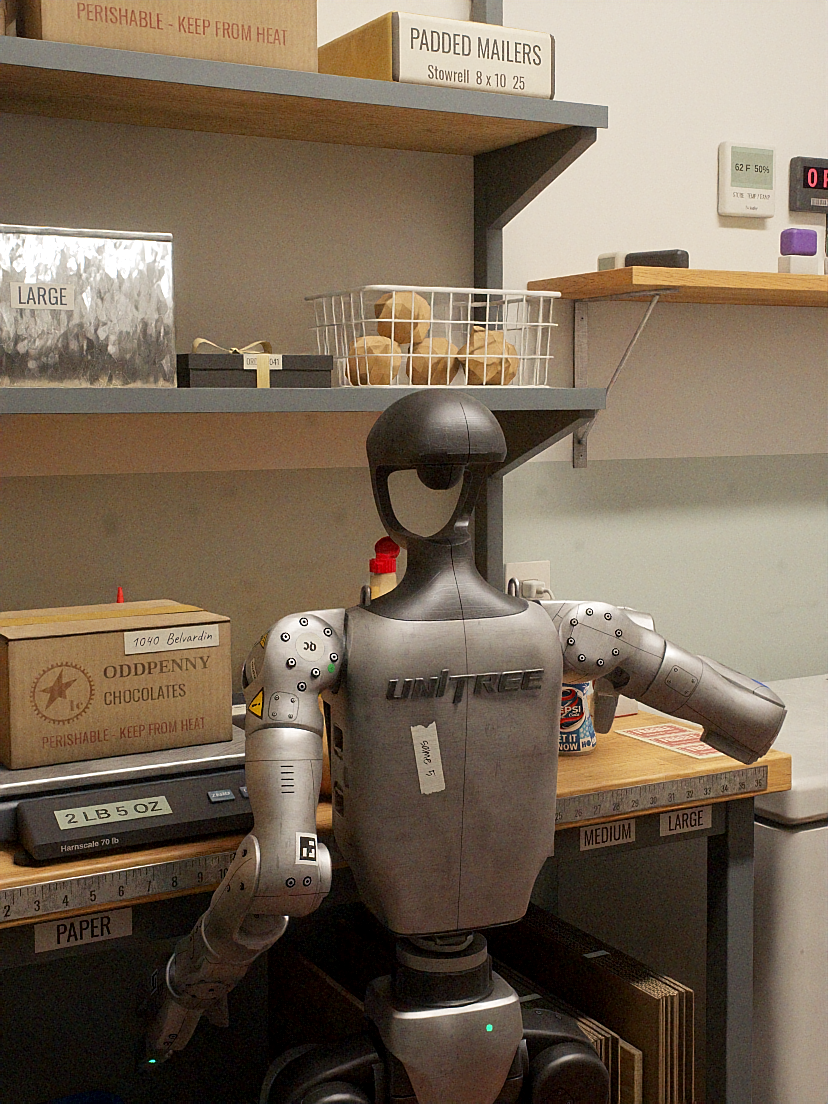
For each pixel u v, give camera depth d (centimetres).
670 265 215.7
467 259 220.7
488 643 127.8
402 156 214.0
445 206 218.1
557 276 228.7
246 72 168.5
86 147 191.7
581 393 194.7
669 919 198.9
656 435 240.6
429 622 126.5
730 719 136.8
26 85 169.5
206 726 149.3
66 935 133.3
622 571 239.6
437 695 125.9
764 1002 183.0
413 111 185.0
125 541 198.6
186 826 135.9
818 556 260.2
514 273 224.9
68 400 161.7
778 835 179.3
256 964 213.4
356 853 128.0
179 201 198.3
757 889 182.9
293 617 125.8
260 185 203.7
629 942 207.3
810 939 180.5
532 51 187.8
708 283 208.9
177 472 201.3
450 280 219.5
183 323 200.0
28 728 139.8
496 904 131.1
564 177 227.8
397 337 195.0
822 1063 183.2
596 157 230.4
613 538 238.1
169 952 140.3
